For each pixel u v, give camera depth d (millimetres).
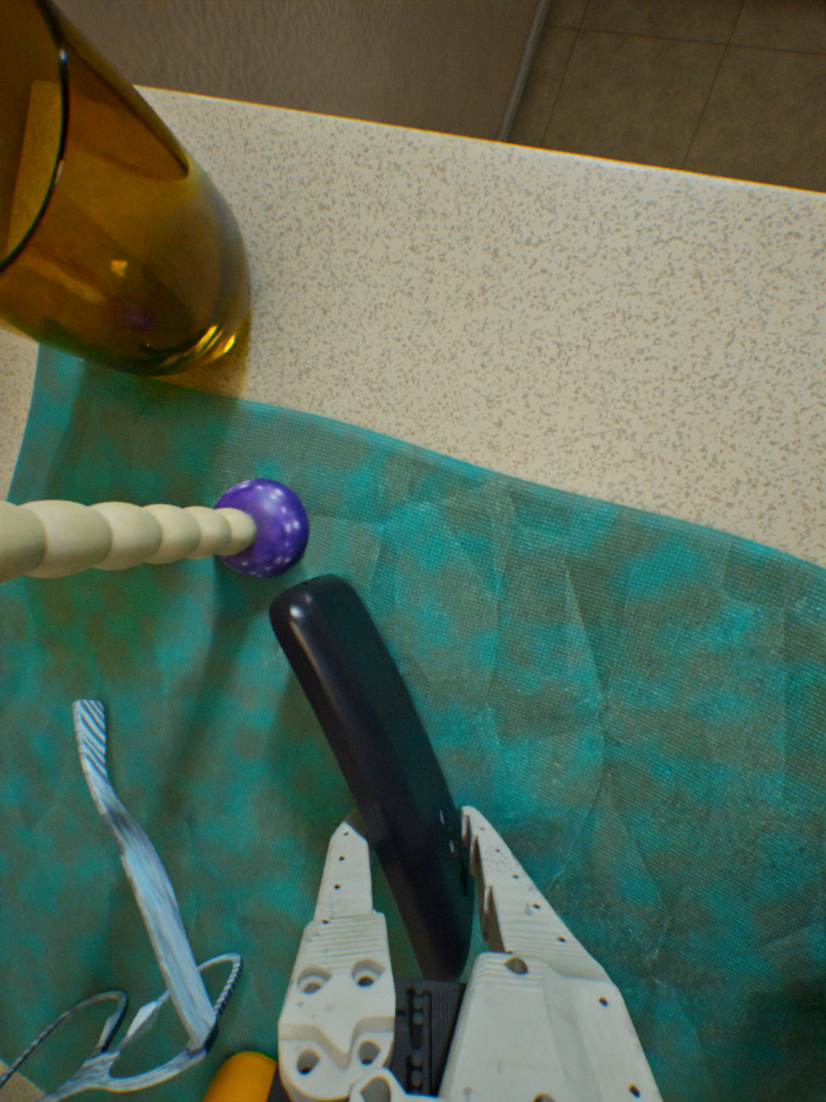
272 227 172
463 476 160
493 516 159
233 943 204
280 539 164
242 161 172
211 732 196
